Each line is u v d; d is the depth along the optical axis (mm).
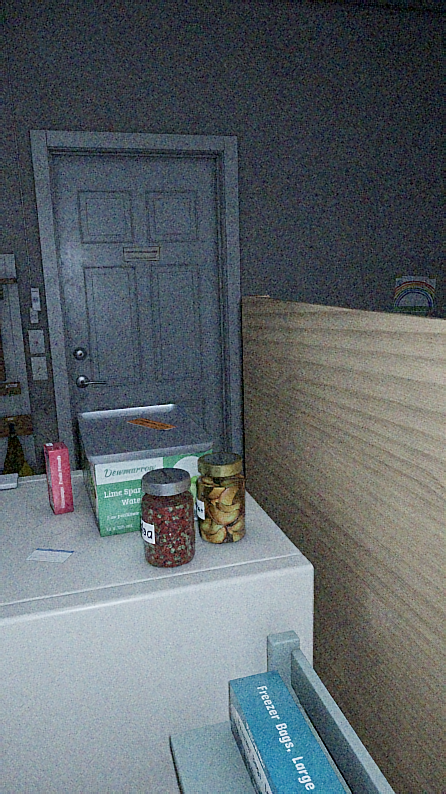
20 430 2800
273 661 767
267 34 2762
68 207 2767
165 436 1037
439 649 683
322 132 2935
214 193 2943
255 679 732
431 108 3069
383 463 767
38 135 2568
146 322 2984
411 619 735
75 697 769
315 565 1019
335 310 860
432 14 2964
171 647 793
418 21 2952
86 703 775
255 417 1267
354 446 841
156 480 819
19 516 1028
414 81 3012
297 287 3072
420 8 2913
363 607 858
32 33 2495
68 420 2868
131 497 940
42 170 2602
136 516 949
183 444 987
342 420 870
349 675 925
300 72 2842
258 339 1203
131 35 2603
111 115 2649
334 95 2912
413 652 738
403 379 705
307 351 970
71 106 2596
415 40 2968
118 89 2634
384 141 3036
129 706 794
